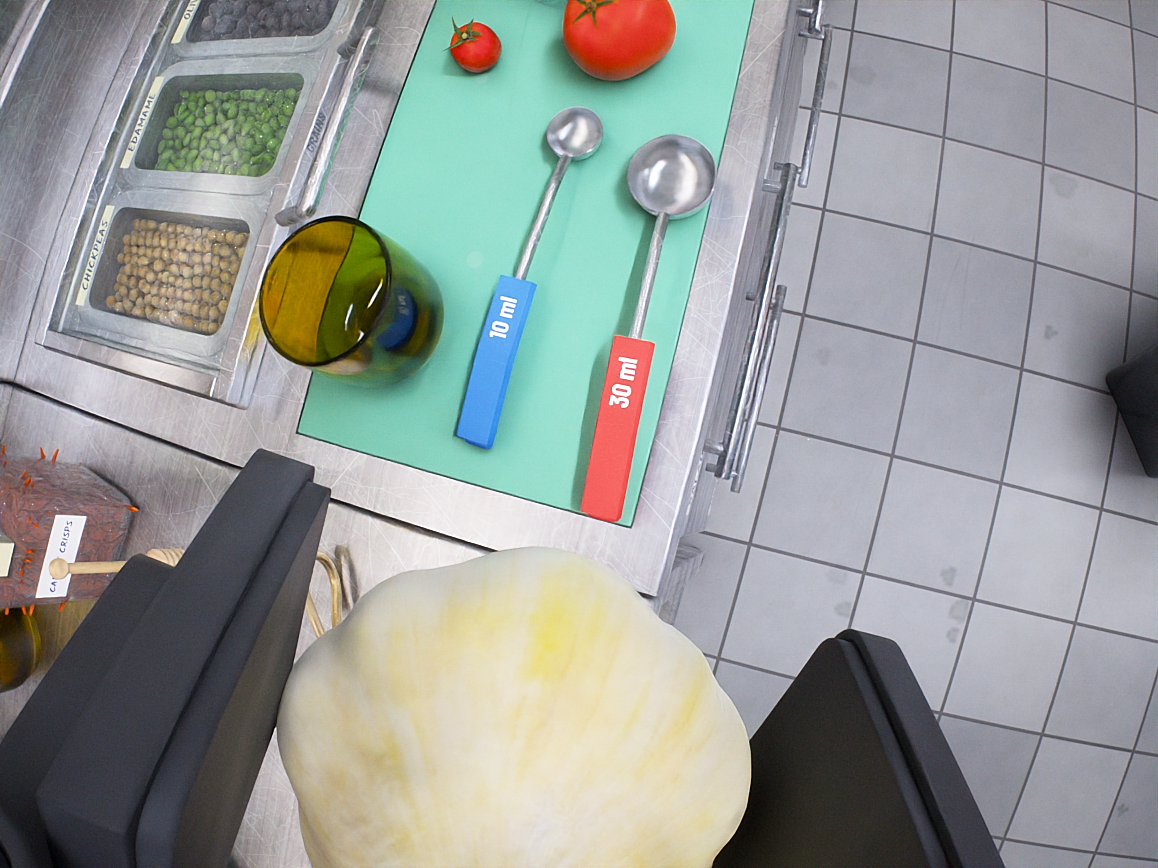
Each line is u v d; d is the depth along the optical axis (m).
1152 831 1.000
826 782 0.064
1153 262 1.114
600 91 0.423
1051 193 1.176
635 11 0.363
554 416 0.409
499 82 0.440
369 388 0.438
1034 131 1.192
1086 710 1.071
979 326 1.192
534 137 0.430
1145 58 1.139
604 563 0.394
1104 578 1.090
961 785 0.055
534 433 0.410
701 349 0.393
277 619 0.053
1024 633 1.118
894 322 1.230
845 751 0.063
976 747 1.115
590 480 0.377
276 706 0.069
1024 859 1.062
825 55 0.852
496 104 0.439
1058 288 1.160
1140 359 0.959
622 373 0.371
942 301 1.212
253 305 0.436
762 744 0.077
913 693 0.065
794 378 1.264
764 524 1.250
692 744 0.064
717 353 0.392
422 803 0.057
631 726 0.061
